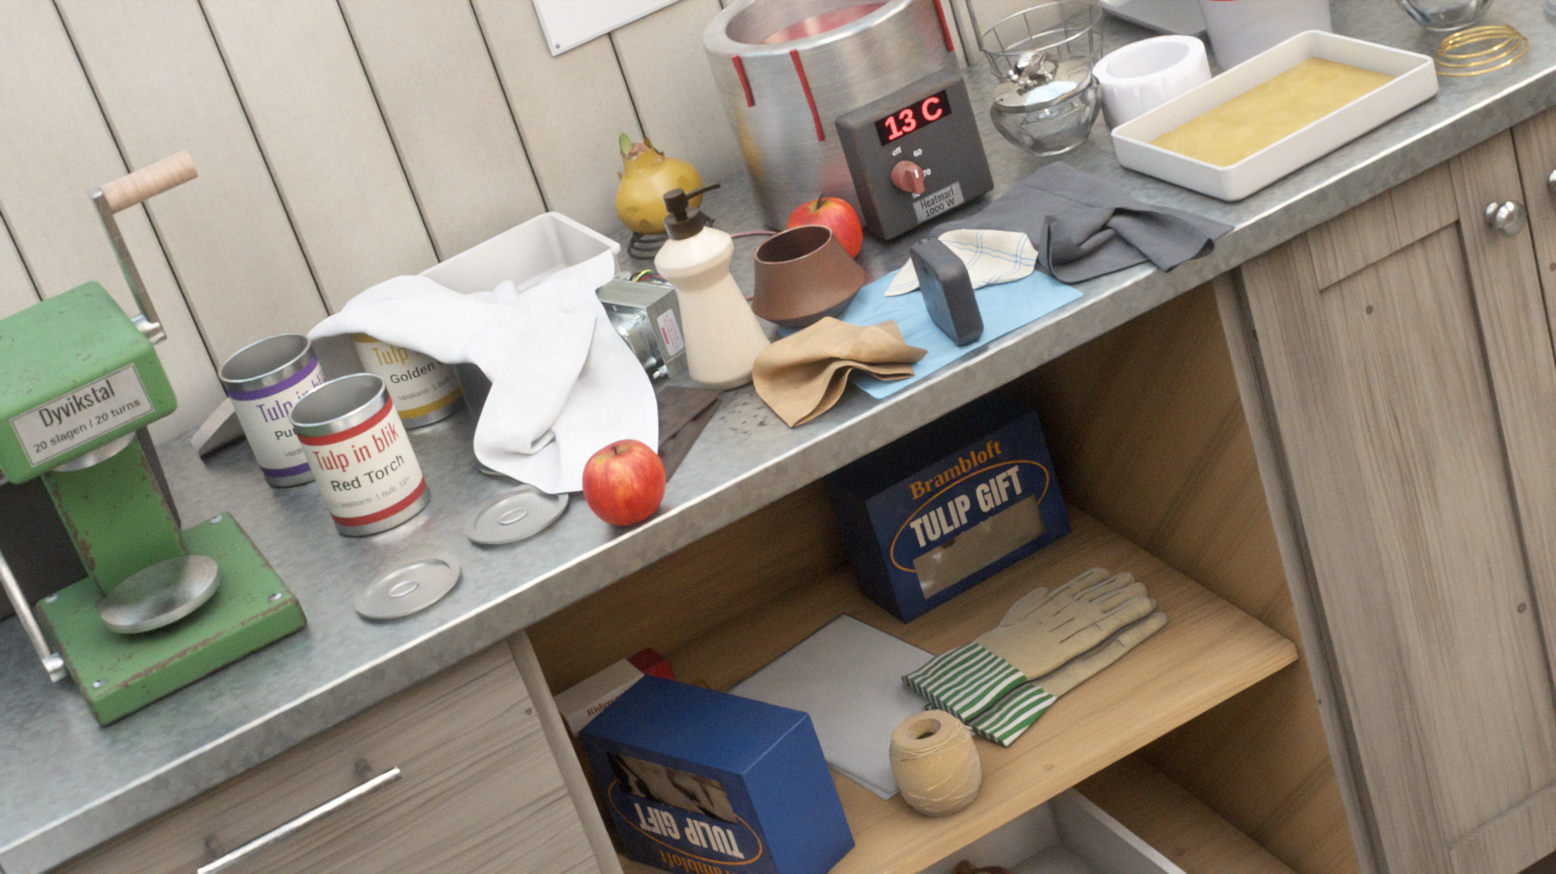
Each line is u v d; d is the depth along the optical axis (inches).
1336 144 93.91
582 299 94.54
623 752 97.18
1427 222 95.83
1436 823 104.80
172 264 100.60
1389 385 97.71
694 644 113.46
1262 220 91.49
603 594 111.47
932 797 96.81
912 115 96.64
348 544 89.93
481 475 91.55
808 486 114.10
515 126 105.20
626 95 106.21
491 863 87.40
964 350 88.93
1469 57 95.66
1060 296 90.38
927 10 98.17
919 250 89.35
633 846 100.33
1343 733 102.38
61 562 92.85
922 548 109.21
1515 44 95.78
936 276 88.04
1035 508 111.81
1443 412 99.17
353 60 101.11
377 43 101.32
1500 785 106.10
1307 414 96.11
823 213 96.73
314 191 101.98
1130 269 90.68
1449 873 105.91
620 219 103.25
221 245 101.06
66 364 81.43
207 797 82.46
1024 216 95.48
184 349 101.65
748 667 110.58
